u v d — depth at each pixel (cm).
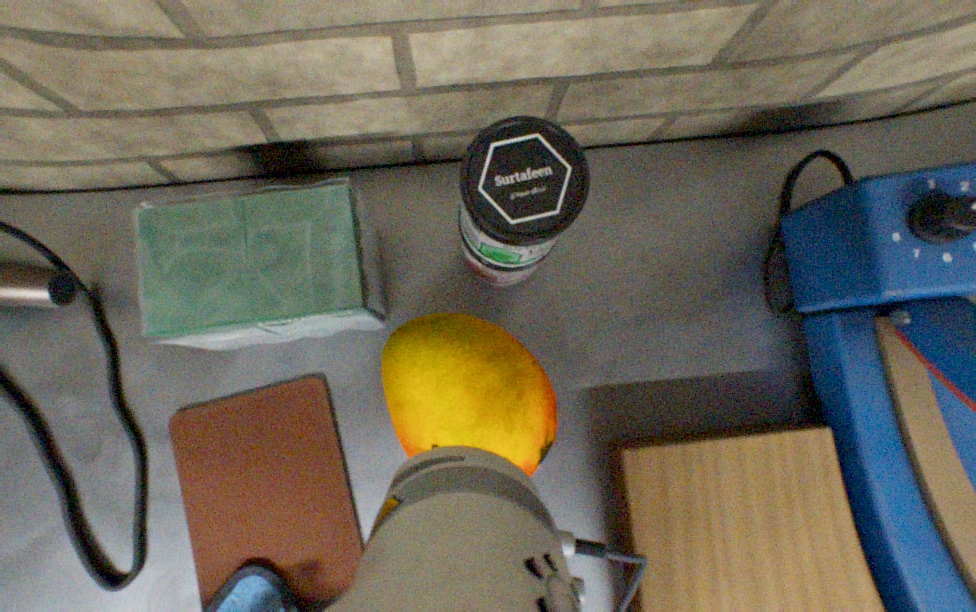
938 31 37.9
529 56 33.3
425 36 30.3
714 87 39.8
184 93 33.4
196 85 32.7
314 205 35.1
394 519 18.0
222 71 31.5
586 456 44.6
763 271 47.0
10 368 44.1
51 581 42.4
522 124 31.6
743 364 45.9
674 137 48.4
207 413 43.7
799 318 46.5
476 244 36.3
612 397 45.2
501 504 17.9
